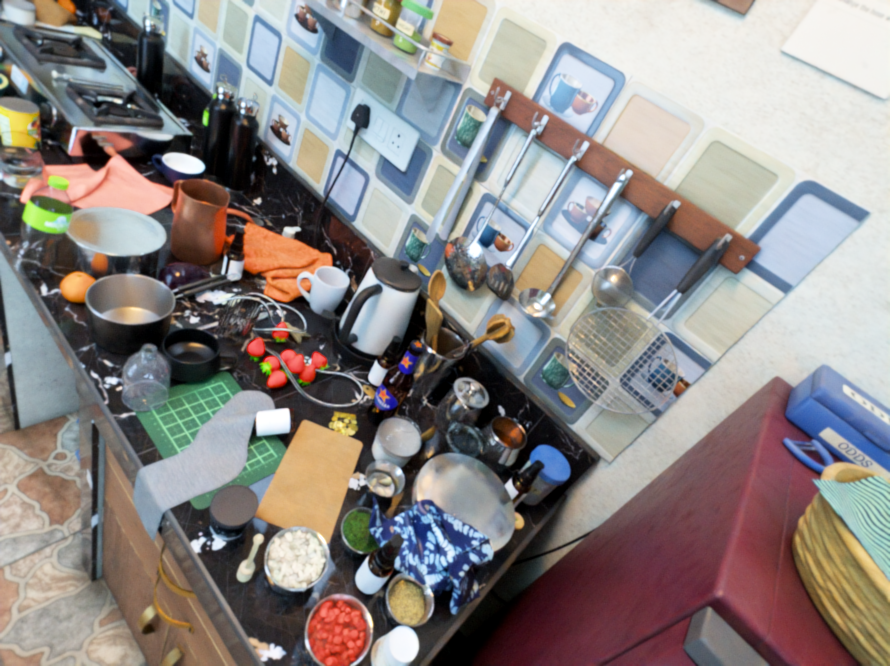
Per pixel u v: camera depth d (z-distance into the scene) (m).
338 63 1.197
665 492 0.731
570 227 0.926
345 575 0.751
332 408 0.987
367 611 0.683
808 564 0.387
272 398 0.944
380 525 0.759
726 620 0.351
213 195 1.134
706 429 0.864
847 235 0.684
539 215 0.916
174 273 0.996
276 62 1.337
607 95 0.831
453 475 0.896
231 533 0.714
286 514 0.783
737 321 0.789
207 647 0.821
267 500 0.786
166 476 0.747
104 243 0.930
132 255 0.939
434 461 0.903
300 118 1.329
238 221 1.344
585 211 0.901
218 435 0.819
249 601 0.671
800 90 0.679
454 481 0.887
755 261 0.754
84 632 1.158
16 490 1.315
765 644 0.338
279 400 0.947
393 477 0.909
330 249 1.356
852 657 0.356
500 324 0.979
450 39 0.945
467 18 0.958
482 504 0.874
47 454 1.413
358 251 1.287
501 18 0.914
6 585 1.162
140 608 1.058
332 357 1.098
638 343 0.864
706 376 0.843
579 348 0.947
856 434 0.583
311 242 1.402
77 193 1.133
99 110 1.238
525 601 1.010
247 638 0.639
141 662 1.160
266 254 1.202
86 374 0.821
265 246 1.242
